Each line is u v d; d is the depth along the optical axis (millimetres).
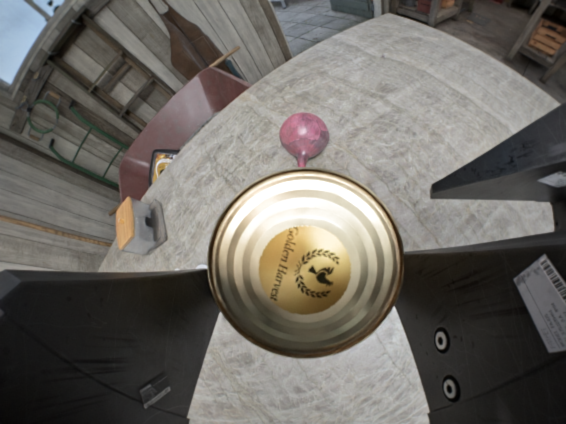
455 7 904
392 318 207
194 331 60
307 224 74
